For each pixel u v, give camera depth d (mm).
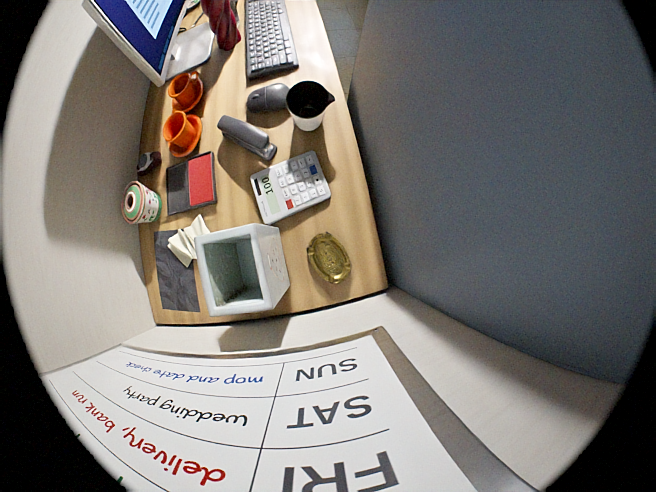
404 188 314
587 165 53
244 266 391
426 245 273
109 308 221
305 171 428
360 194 447
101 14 91
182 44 469
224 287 298
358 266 423
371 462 61
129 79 348
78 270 162
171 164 421
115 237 298
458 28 124
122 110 337
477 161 153
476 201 163
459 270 201
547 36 54
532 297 100
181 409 98
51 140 102
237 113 455
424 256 283
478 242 166
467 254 185
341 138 463
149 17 224
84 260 185
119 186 333
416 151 256
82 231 194
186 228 392
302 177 428
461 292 199
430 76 186
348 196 444
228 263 339
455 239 204
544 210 91
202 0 302
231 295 315
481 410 76
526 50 74
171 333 322
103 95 252
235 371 183
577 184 63
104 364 107
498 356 119
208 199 404
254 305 247
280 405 126
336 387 146
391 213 390
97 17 88
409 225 319
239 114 455
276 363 201
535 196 98
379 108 343
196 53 465
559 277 77
